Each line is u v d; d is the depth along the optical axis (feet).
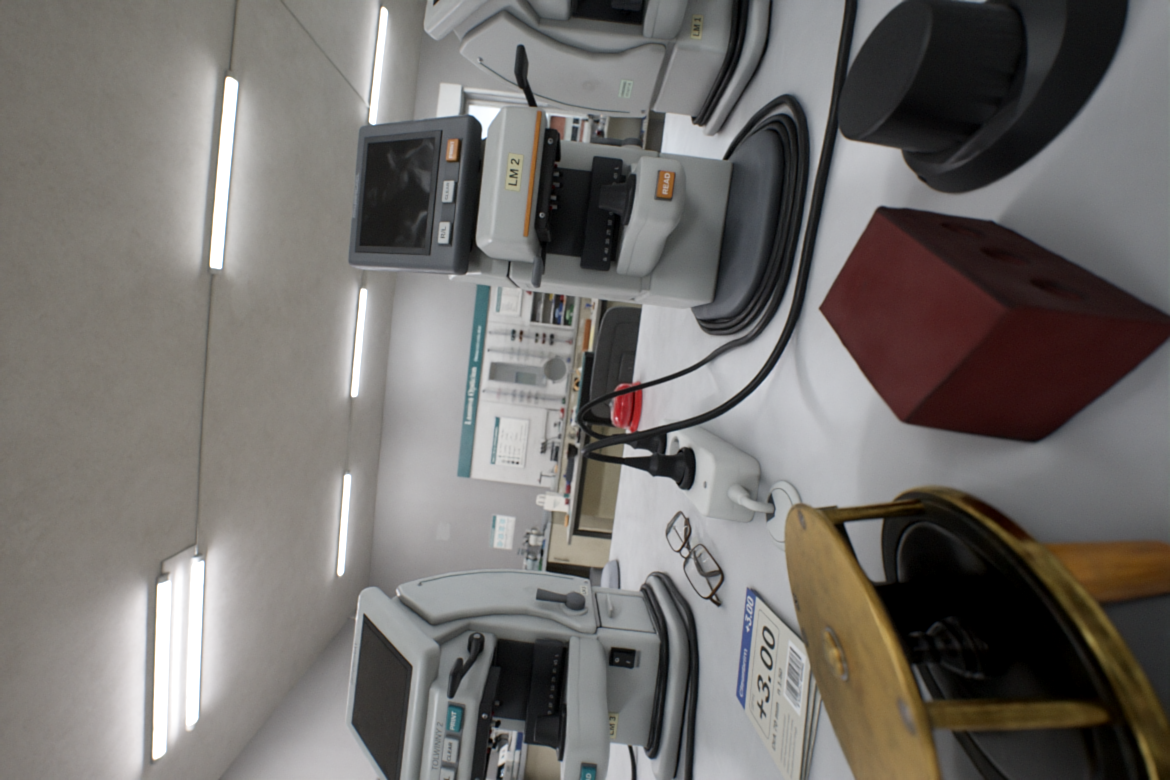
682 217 1.338
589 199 1.300
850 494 0.721
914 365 0.431
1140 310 0.348
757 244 1.097
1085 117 0.425
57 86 5.042
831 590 0.428
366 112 12.380
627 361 5.256
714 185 1.326
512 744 9.759
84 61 5.284
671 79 1.525
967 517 0.390
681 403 1.821
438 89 15.605
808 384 0.890
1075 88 0.423
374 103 12.580
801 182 0.977
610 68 1.482
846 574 0.381
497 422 16.199
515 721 1.403
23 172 4.833
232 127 7.626
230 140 7.610
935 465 0.562
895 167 0.699
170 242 6.823
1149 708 0.258
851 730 0.434
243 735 9.985
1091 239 0.411
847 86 0.584
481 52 1.476
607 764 1.111
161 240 6.664
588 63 1.471
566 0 1.299
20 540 5.216
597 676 1.306
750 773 0.908
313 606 12.686
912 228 0.460
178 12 6.412
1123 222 0.386
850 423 0.744
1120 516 0.365
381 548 16.685
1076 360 0.366
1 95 4.547
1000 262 0.406
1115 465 0.373
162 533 7.283
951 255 0.407
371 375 14.973
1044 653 0.321
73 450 5.733
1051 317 0.339
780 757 0.788
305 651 12.475
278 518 10.554
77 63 5.212
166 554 7.405
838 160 0.866
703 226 1.339
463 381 16.248
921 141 0.529
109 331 6.039
